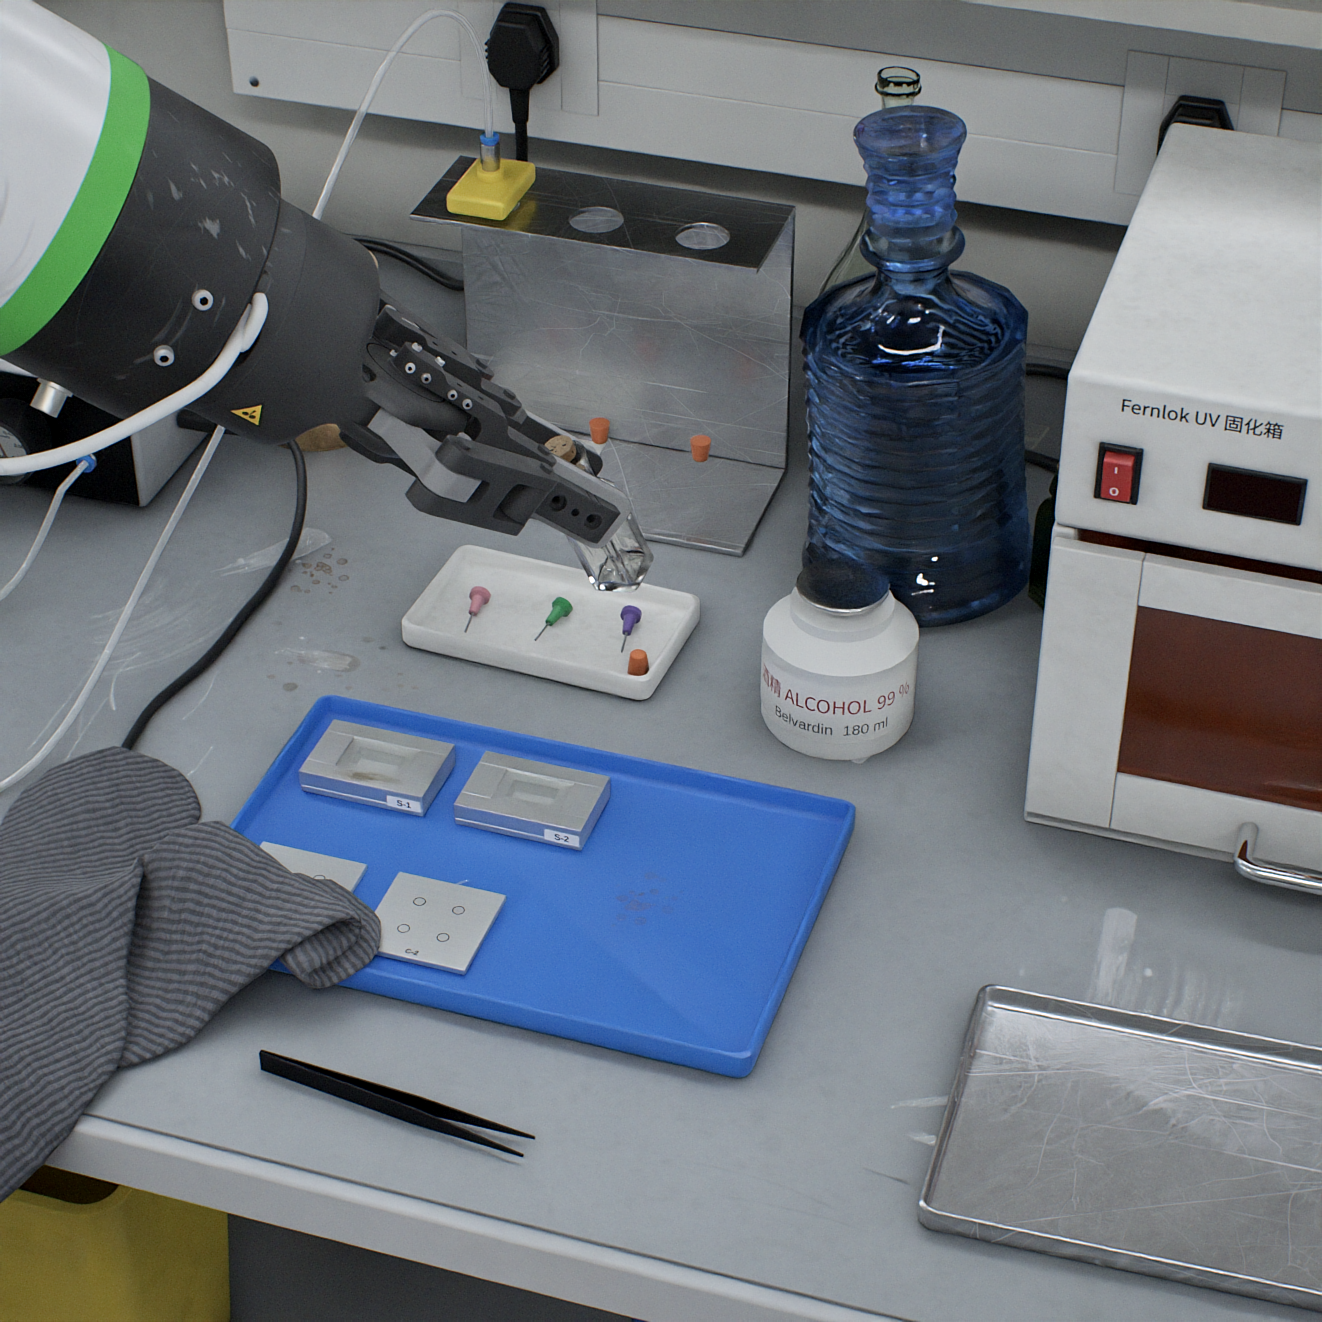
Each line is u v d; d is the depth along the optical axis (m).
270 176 0.873
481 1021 1.154
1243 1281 1.030
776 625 1.283
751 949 1.184
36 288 0.830
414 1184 1.081
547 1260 1.062
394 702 1.326
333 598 1.394
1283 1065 1.130
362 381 0.901
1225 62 1.405
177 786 1.268
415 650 1.359
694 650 1.359
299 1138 1.101
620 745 1.300
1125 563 1.147
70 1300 1.817
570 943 1.187
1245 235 1.207
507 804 1.241
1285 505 1.116
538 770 1.260
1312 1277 1.042
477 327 1.491
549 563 1.394
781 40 1.476
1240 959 1.184
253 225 0.860
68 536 1.438
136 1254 1.812
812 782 1.278
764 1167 1.089
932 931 1.198
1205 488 1.124
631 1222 1.066
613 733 1.307
